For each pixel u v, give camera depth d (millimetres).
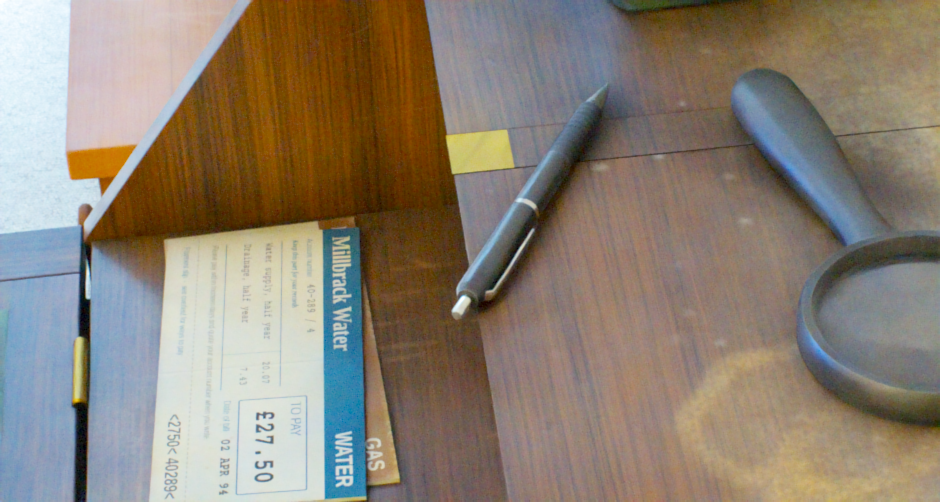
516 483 816
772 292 886
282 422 1294
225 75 1379
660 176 942
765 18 1022
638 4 1024
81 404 1316
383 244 1412
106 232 1426
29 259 1418
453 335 1348
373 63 1384
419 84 1394
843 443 824
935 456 817
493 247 896
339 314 1359
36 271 1409
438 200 1436
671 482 813
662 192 934
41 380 1335
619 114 974
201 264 1399
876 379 826
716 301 883
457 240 1412
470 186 943
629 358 862
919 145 949
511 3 1040
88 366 1340
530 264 905
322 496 1249
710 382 850
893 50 999
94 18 1600
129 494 1264
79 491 1285
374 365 1328
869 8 1024
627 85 989
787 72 991
